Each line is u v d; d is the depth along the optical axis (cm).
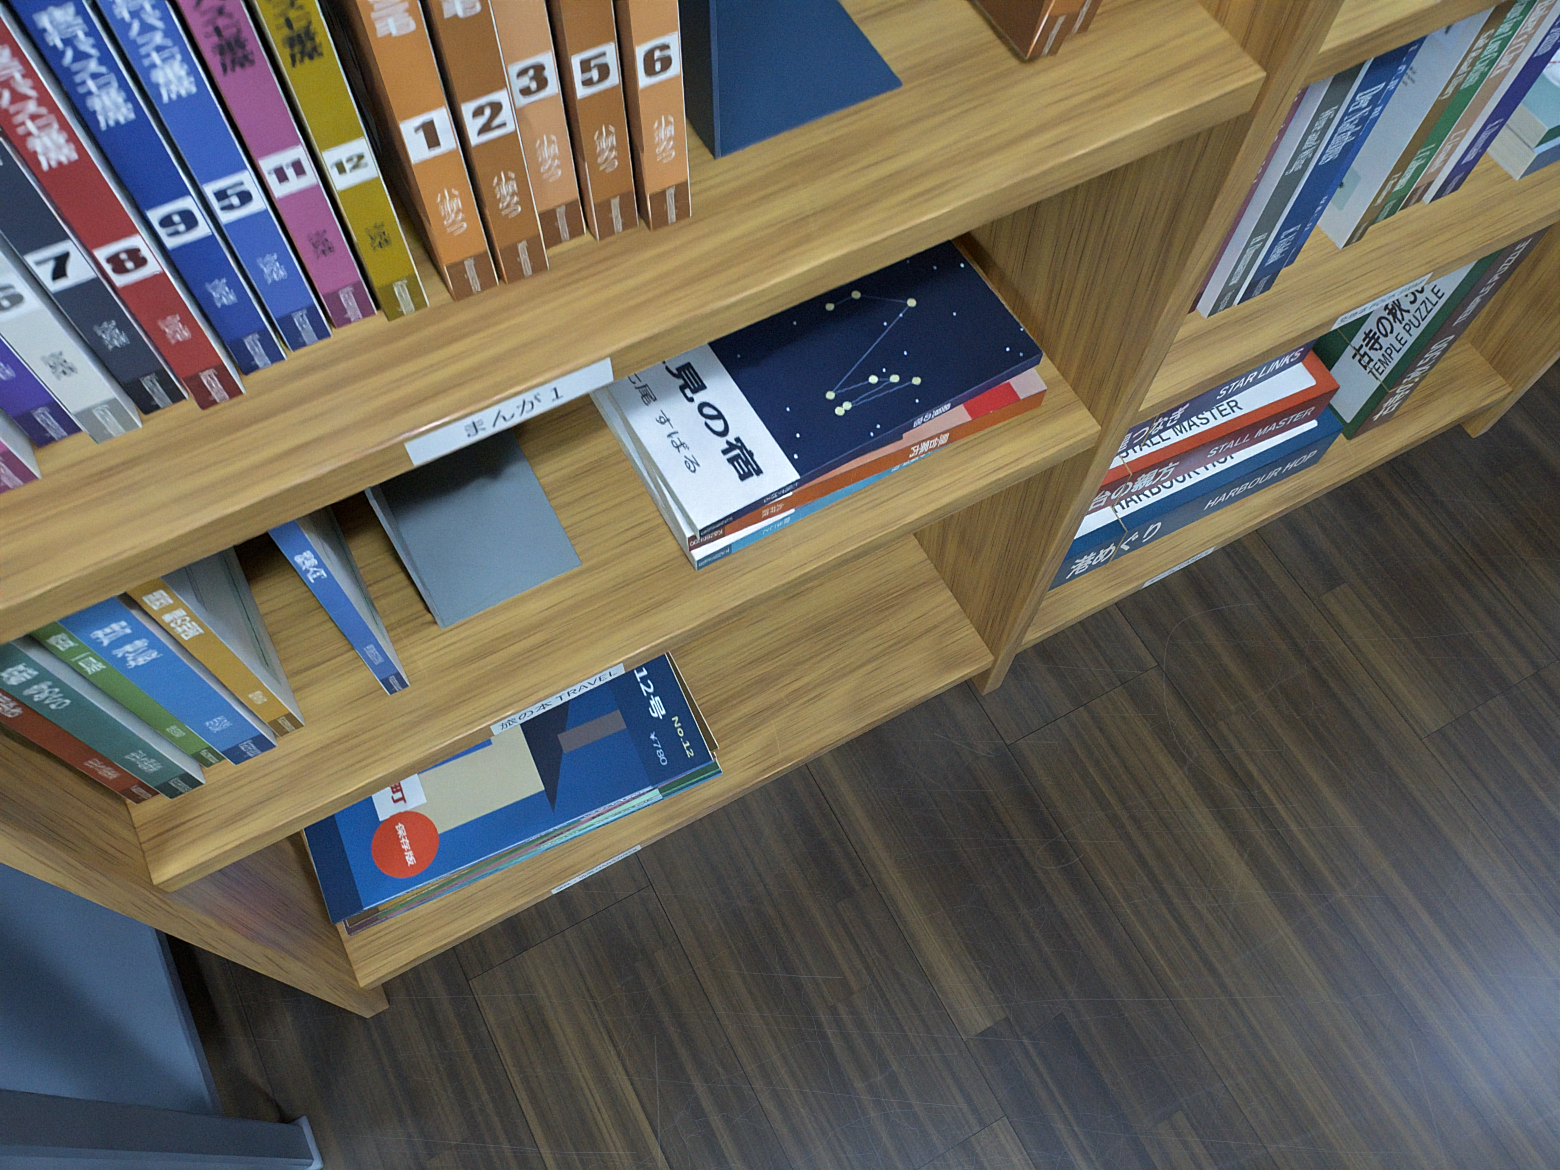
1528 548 111.1
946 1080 91.4
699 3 38.6
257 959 70.1
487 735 61.0
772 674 96.6
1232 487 99.3
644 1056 91.7
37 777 49.5
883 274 66.7
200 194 35.5
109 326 35.3
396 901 85.9
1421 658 106.4
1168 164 53.3
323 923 84.7
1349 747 102.9
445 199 37.0
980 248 71.3
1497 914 97.3
